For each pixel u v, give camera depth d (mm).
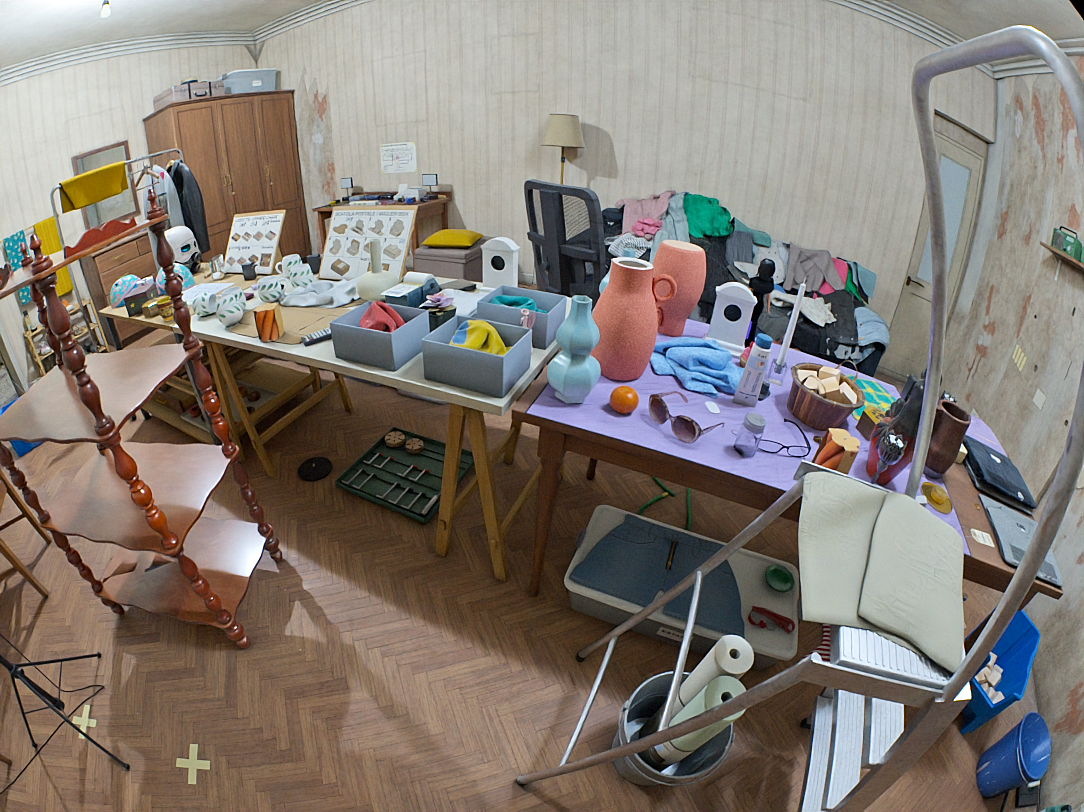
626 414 946
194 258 2098
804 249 2401
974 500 666
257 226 1928
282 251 4482
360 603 1435
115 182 1822
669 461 848
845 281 2269
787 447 812
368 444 2107
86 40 1689
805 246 2577
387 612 1410
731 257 2608
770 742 963
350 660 1269
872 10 1123
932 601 336
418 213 3471
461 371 1008
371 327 1095
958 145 1392
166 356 991
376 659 1275
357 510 1774
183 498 1087
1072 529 704
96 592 1200
